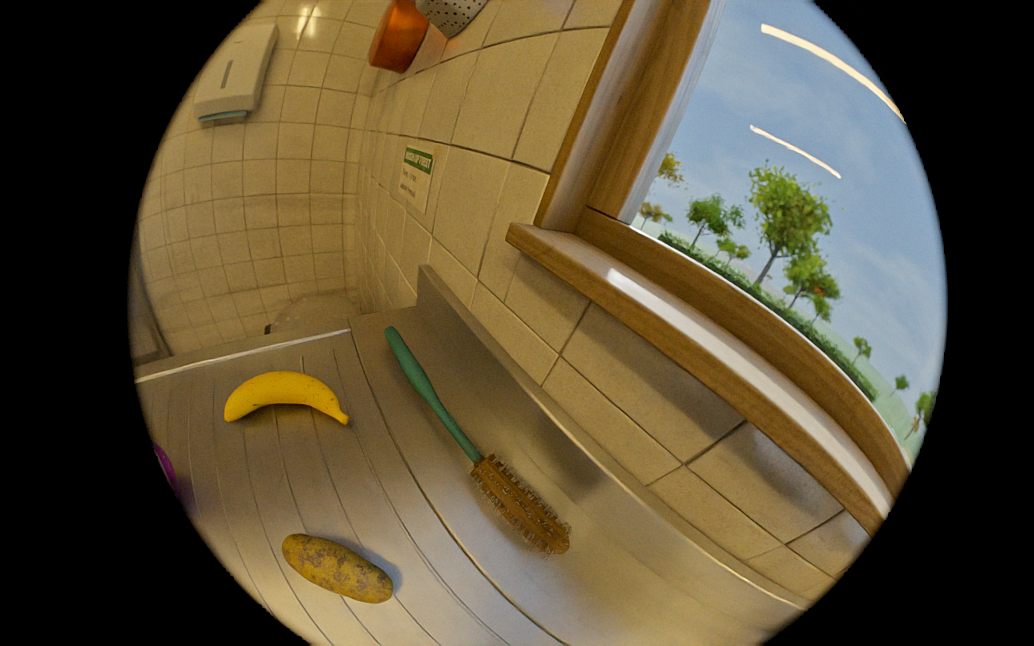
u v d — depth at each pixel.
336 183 0.783
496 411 0.280
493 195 0.247
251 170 0.468
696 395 0.143
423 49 0.328
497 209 0.247
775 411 0.087
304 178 0.666
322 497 0.131
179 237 0.281
